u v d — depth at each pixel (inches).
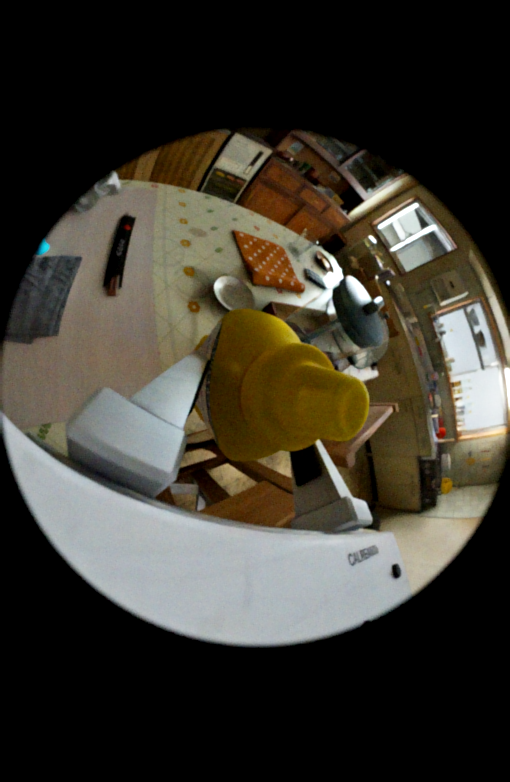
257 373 2.15
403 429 61.01
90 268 8.64
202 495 27.51
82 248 8.20
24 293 5.38
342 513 2.30
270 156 30.71
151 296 11.10
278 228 23.99
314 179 41.29
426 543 37.03
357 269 80.98
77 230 7.77
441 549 30.27
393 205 55.09
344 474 63.65
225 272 15.52
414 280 61.69
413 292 63.47
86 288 8.45
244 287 15.73
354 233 77.55
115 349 9.25
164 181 30.61
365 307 6.29
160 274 11.79
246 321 3.12
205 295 13.75
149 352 10.44
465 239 34.67
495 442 39.17
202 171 31.34
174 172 28.81
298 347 2.32
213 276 14.62
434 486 50.91
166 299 11.77
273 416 2.20
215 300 14.21
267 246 20.15
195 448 22.24
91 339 8.45
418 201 45.11
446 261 46.91
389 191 49.31
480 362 42.97
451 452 57.33
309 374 1.98
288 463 49.14
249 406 2.18
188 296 12.84
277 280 18.65
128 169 21.41
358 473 69.88
